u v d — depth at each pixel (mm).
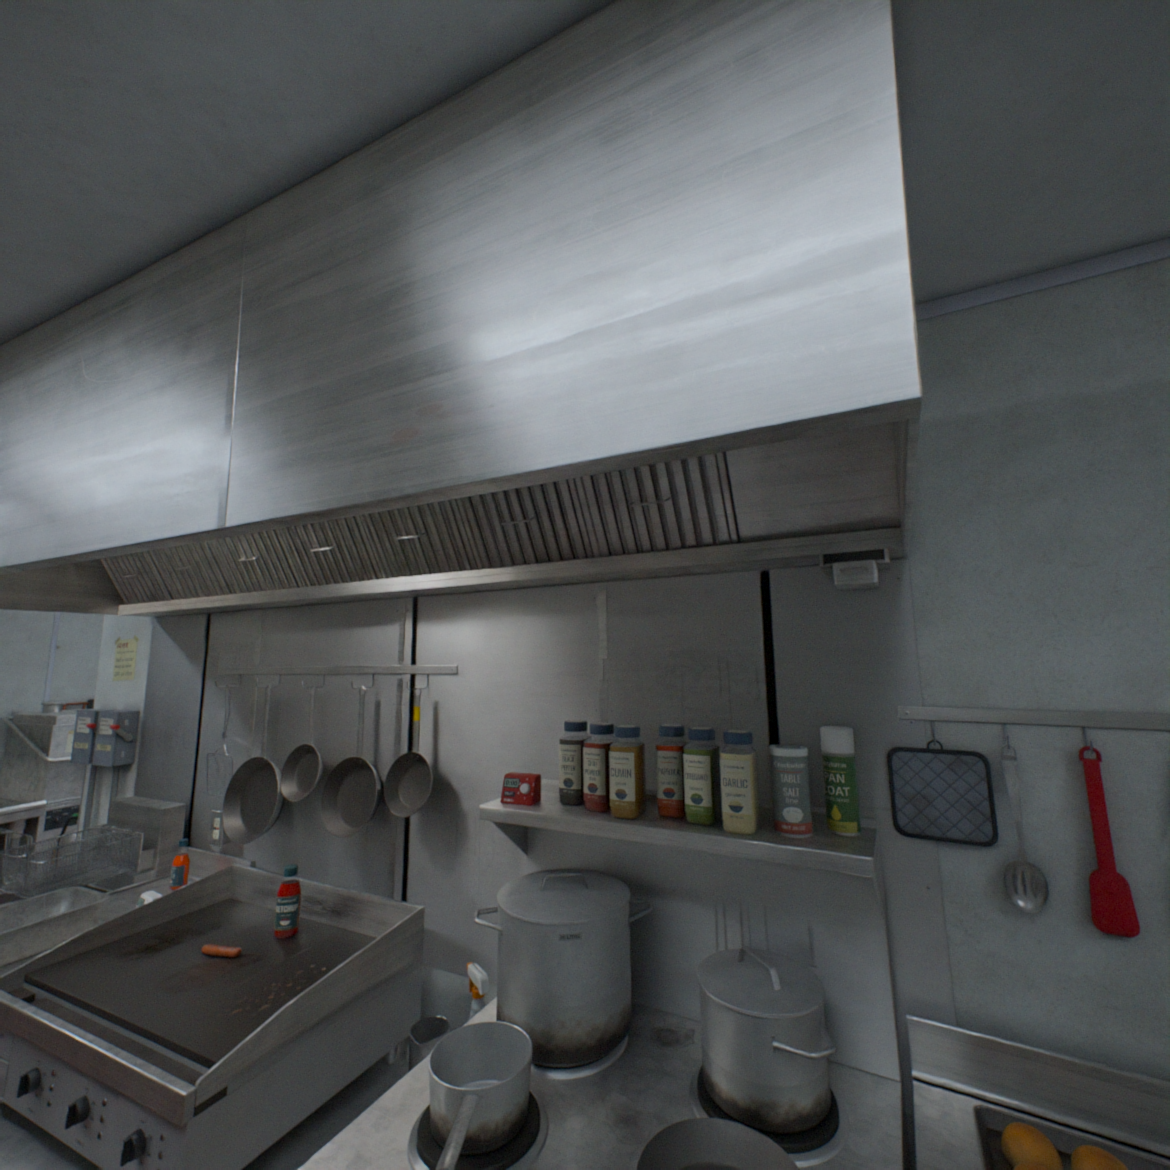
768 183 642
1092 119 976
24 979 1672
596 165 753
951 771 1285
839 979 1284
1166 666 1171
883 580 1411
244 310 1085
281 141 990
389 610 2154
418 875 1942
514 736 1838
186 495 1099
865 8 617
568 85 791
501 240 813
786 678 1485
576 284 745
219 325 1118
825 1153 1038
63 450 1349
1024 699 1264
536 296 773
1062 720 1227
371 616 2193
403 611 2119
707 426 639
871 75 605
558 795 1612
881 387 563
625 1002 1315
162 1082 1223
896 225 575
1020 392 1336
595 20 782
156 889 2300
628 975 1344
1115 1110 1104
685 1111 1138
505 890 1428
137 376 1237
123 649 2954
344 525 1990
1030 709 1257
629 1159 1033
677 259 682
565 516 1618
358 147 1000
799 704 1464
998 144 1014
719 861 1428
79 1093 1361
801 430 618
